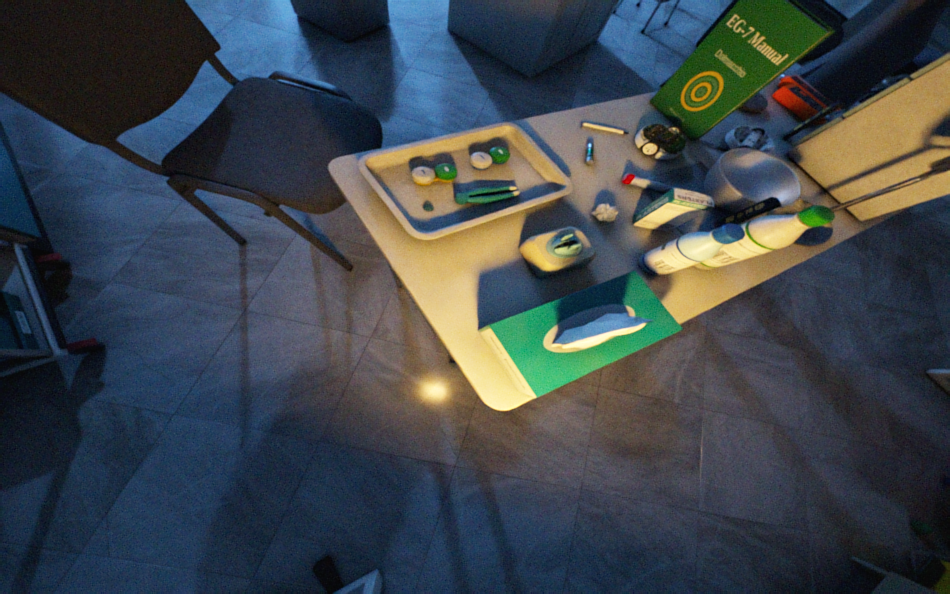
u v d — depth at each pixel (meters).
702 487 1.111
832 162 0.595
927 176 0.422
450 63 1.665
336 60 1.539
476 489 0.995
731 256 0.446
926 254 1.752
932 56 1.364
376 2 1.537
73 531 0.813
